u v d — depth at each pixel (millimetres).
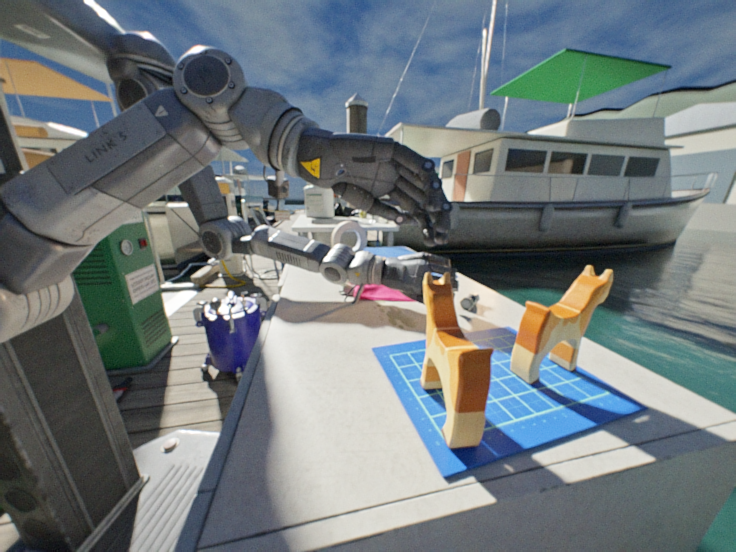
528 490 181
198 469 719
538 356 269
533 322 267
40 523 505
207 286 2886
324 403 255
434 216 267
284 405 252
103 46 441
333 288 586
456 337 225
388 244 1244
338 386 279
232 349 1383
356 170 260
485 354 183
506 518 181
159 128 227
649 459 204
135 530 586
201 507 174
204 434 827
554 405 253
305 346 354
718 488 244
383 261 484
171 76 529
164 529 588
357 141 229
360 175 266
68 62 480
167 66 490
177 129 230
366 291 544
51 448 490
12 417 436
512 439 216
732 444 222
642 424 237
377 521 162
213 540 152
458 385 187
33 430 464
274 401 257
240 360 1419
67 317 509
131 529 586
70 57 463
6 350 426
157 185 257
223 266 2988
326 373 299
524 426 229
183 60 230
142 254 1510
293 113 239
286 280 638
